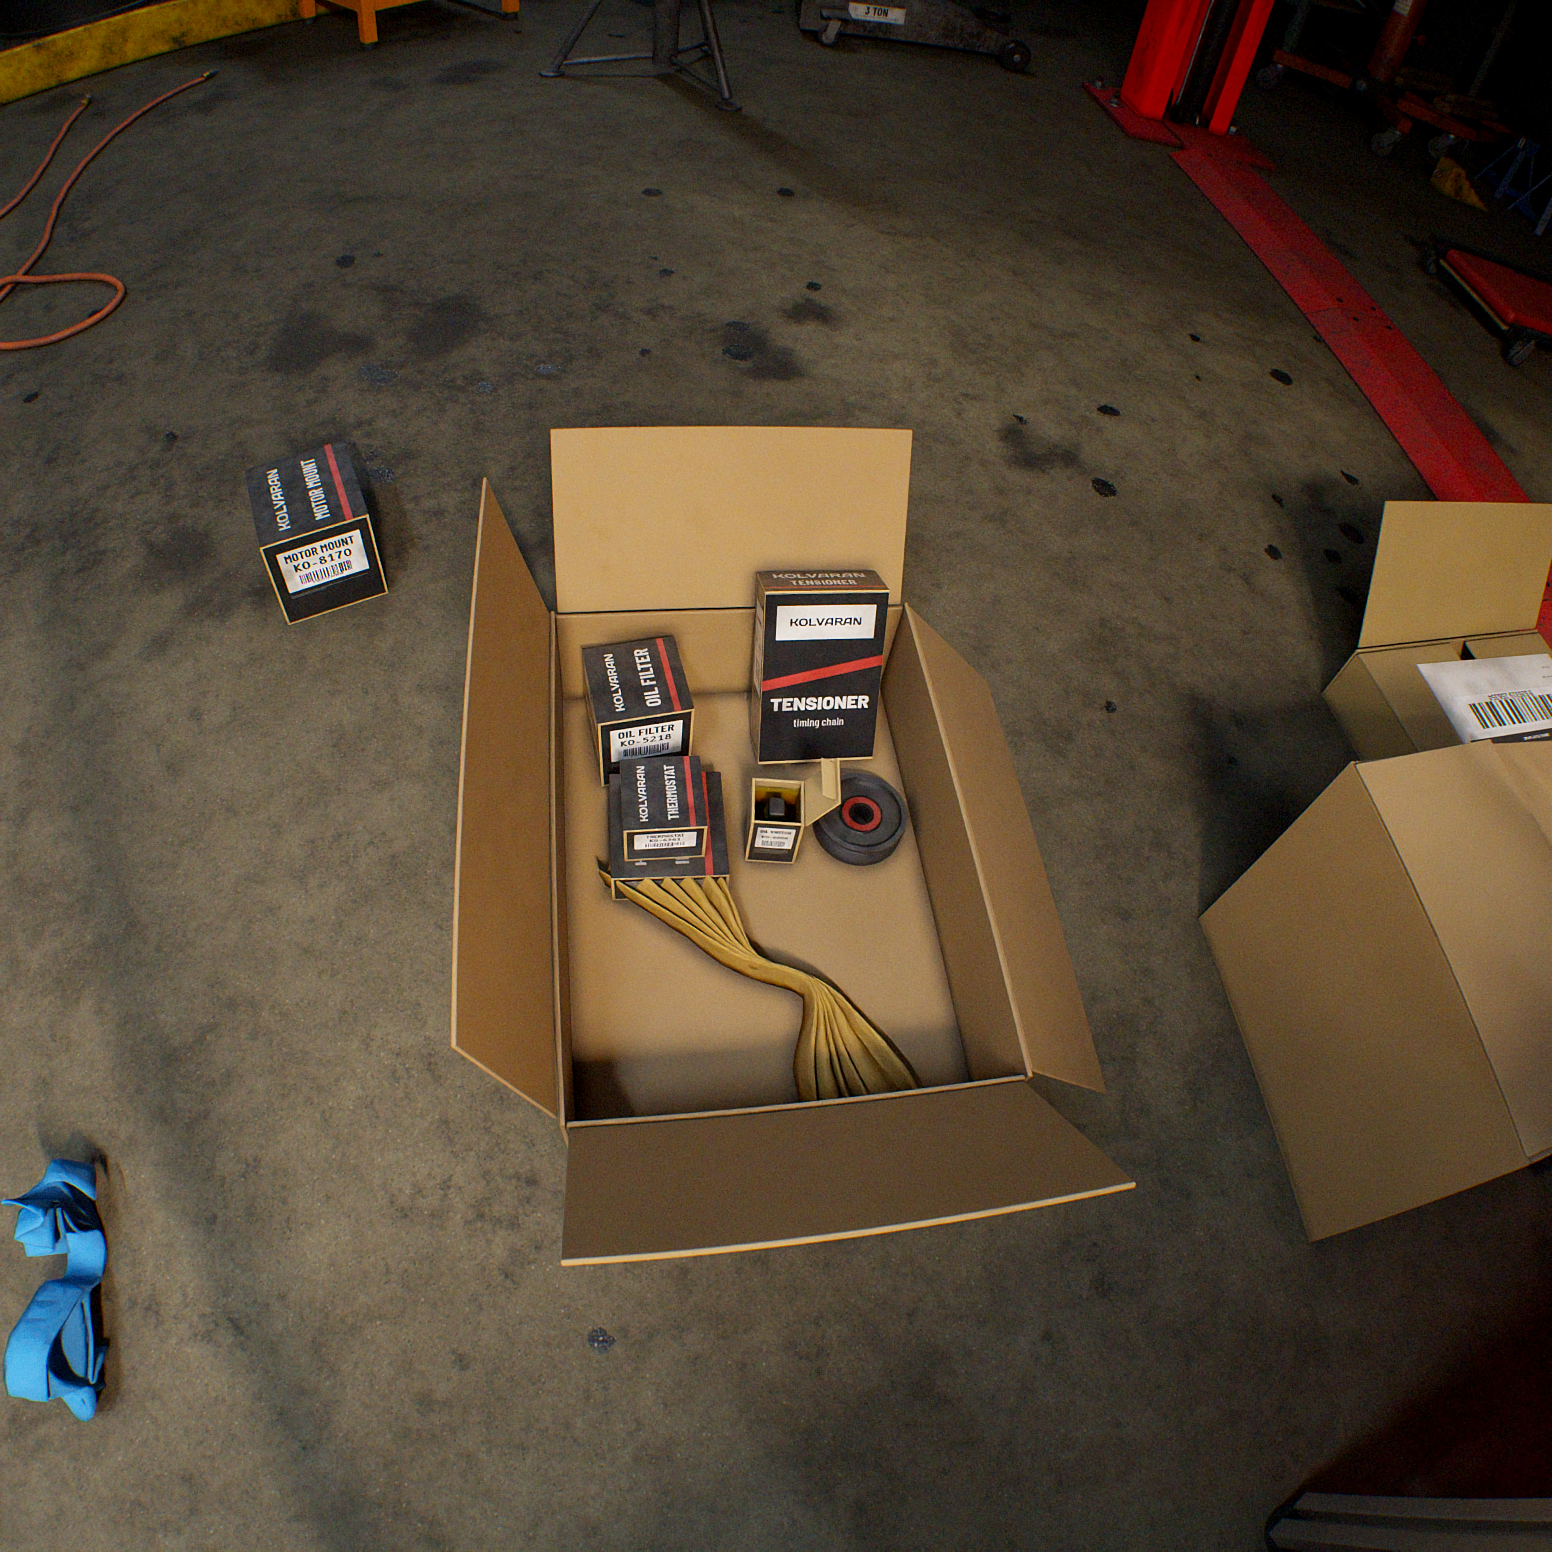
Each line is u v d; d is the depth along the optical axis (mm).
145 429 1155
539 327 1344
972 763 858
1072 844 935
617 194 1627
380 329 1316
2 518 1042
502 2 2263
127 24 1991
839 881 882
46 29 1894
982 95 2213
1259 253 1834
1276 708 1071
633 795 804
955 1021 816
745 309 1421
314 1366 606
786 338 1384
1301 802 996
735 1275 685
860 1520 588
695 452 827
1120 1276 705
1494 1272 711
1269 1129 784
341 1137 707
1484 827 642
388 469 1140
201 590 1003
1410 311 1836
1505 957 583
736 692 991
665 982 810
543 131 1790
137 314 1316
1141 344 1514
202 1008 747
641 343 1340
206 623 978
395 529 1082
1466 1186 557
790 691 885
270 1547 524
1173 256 1757
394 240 1476
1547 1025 553
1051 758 992
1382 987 652
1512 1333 677
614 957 818
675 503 844
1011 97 2238
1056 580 1146
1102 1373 660
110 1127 678
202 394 1204
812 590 840
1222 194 1988
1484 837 637
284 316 1325
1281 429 1427
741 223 1595
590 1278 672
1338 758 1039
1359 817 674
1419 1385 653
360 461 1145
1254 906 811
